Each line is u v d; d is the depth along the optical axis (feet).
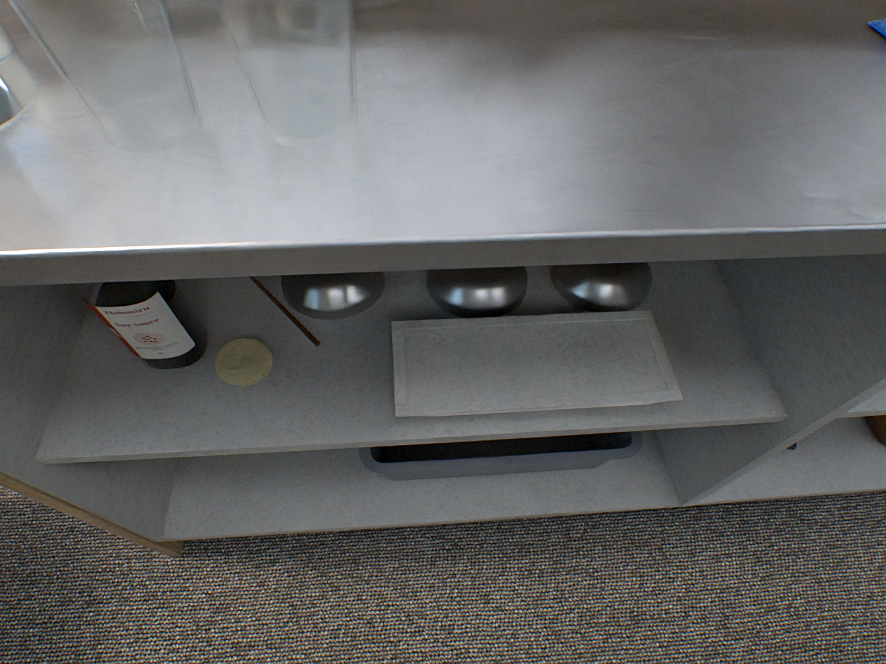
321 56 1.360
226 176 1.096
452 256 1.059
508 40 1.433
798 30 1.525
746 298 2.514
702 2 1.600
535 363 2.160
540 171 1.135
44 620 3.150
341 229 1.022
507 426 2.205
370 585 3.323
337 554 3.419
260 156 1.134
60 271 1.009
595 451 2.976
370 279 2.484
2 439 1.902
